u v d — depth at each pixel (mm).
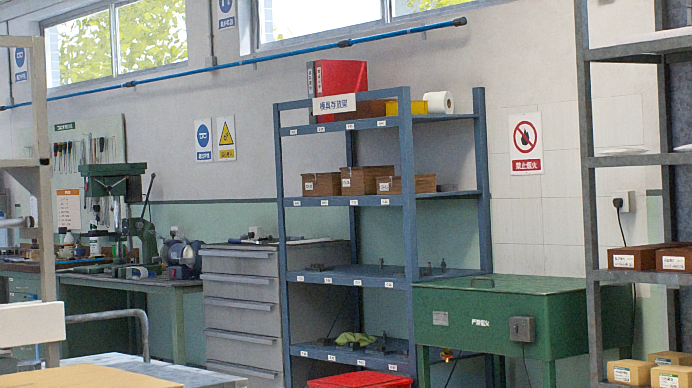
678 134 4480
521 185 5152
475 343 4643
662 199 4514
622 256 4145
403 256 5800
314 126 5527
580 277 4911
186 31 7342
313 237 6384
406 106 5018
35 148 3125
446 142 5520
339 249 6050
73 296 7733
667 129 4486
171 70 7510
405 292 5801
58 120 8880
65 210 8760
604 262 4807
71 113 8696
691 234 4454
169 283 6347
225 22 6972
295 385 5867
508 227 5225
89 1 8424
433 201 5609
